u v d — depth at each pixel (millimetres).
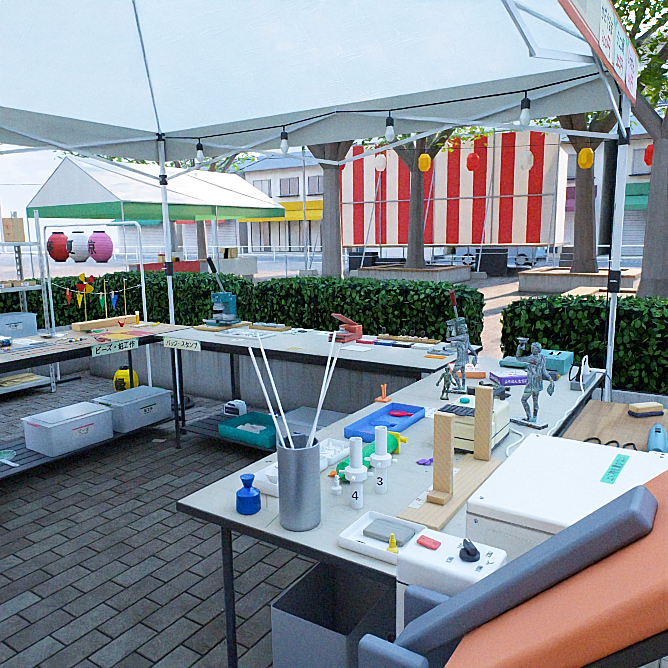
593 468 890
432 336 3541
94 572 2253
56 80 3163
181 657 1791
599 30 1764
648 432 1671
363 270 14896
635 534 442
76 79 3221
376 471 1298
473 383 2241
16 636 1896
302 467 1118
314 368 4021
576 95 2640
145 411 3604
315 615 1594
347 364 2779
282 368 4180
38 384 4777
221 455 3434
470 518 793
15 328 4610
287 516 1141
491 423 1433
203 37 2973
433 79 2911
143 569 2268
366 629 1373
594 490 814
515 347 3308
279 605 1440
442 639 551
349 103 3276
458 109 2944
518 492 812
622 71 2163
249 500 1207
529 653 409
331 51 2839
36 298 5265
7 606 2052
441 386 2205
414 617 650
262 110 3544
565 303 3164
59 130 3509
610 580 413
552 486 829
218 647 1832
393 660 550
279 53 2933
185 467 3264
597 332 3043
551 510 758
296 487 1124
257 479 1317
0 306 5027
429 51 2715
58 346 3141
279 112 3528
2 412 4354
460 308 3461
